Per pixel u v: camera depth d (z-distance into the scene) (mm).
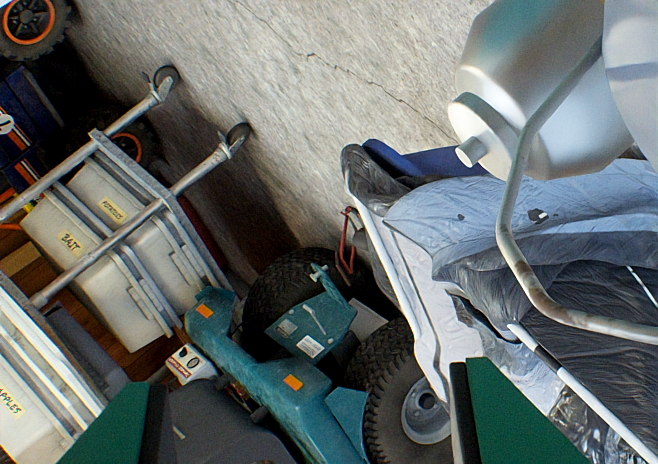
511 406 182
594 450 3335
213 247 8005
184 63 5900
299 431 4946
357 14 4022
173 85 6078
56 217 5856
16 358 5819
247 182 6441
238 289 8118
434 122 4115
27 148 7059
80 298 5978
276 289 5607
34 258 8177
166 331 5861
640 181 3217
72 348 5993
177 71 6075
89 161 5980
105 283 5626
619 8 376
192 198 7695
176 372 5493
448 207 3268
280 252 6878
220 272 5927
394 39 3931
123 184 5871
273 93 5186
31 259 8170
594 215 3216
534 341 3158
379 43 4038
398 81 4121
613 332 351
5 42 6587
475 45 541
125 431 178
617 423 3013
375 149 3534
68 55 7735
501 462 172
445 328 3914
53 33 6720
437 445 5206
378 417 5033
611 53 389
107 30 6600
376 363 5054
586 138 533
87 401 5262
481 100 535
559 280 3203
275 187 6098
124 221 5741
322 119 4933
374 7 3889
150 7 5728
